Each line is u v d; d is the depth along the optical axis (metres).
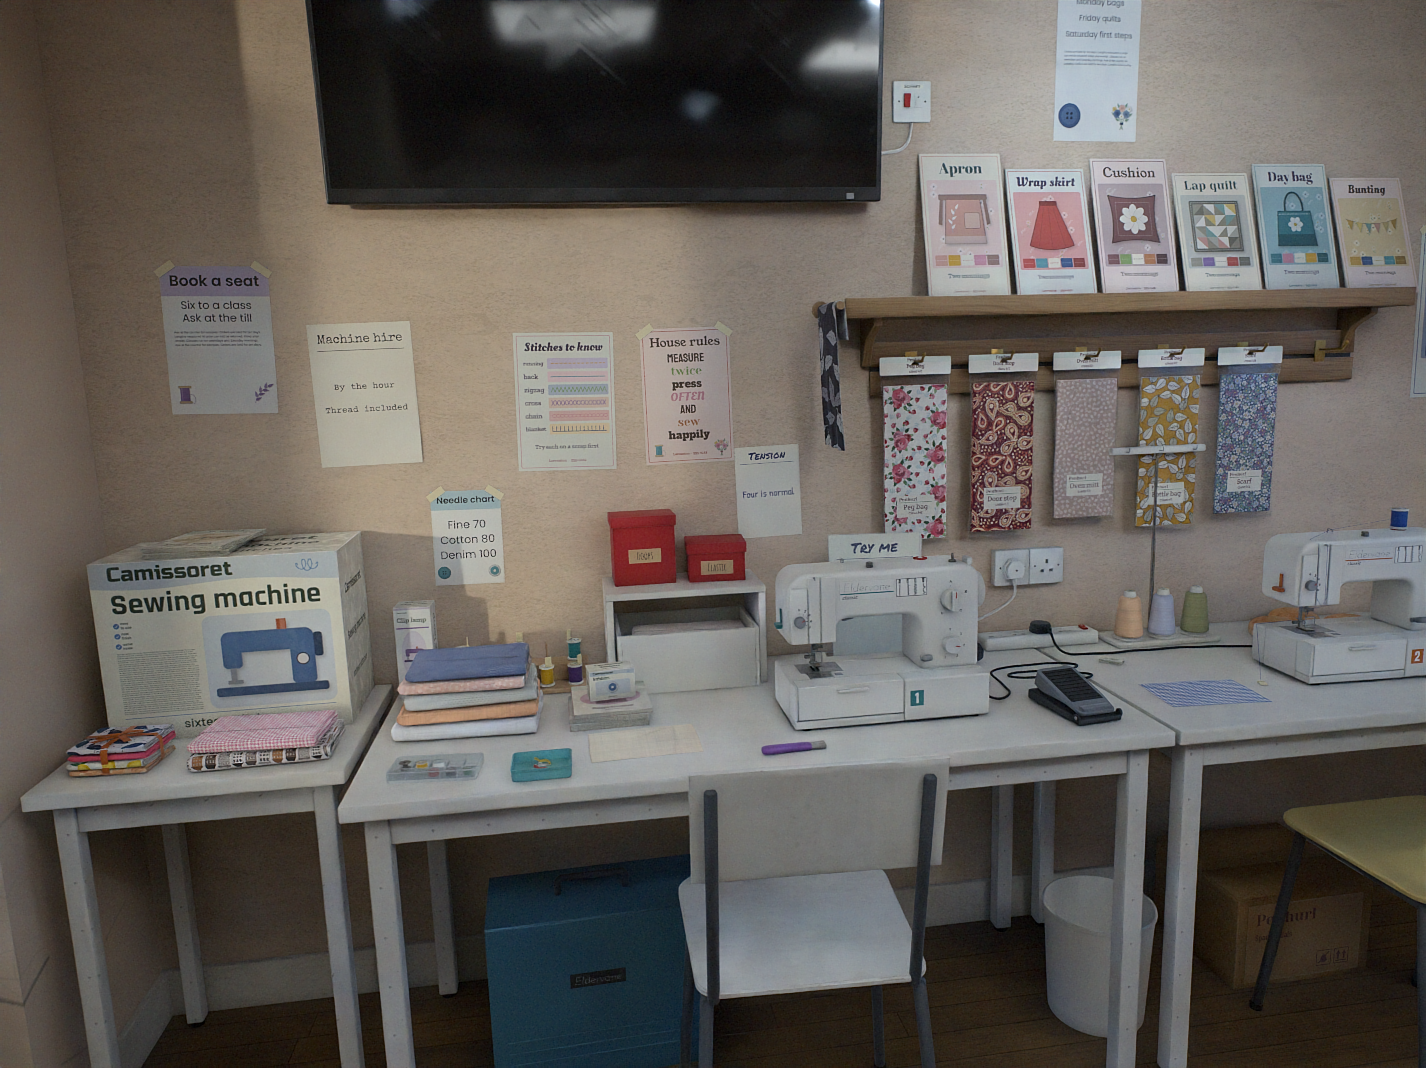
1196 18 2.197
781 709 1.914
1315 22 2.240
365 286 2.020
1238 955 2.151
